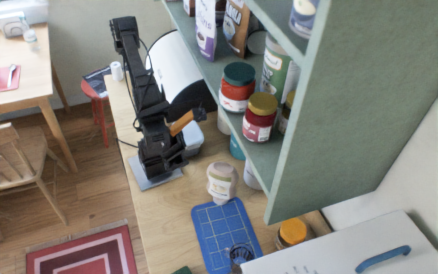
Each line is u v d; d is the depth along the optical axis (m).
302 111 0.496
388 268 0.615
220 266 1.016
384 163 0.717
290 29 0.502
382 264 0.620
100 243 2.020
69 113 2.732
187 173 1.243
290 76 0.790
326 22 0.392
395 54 0.474
